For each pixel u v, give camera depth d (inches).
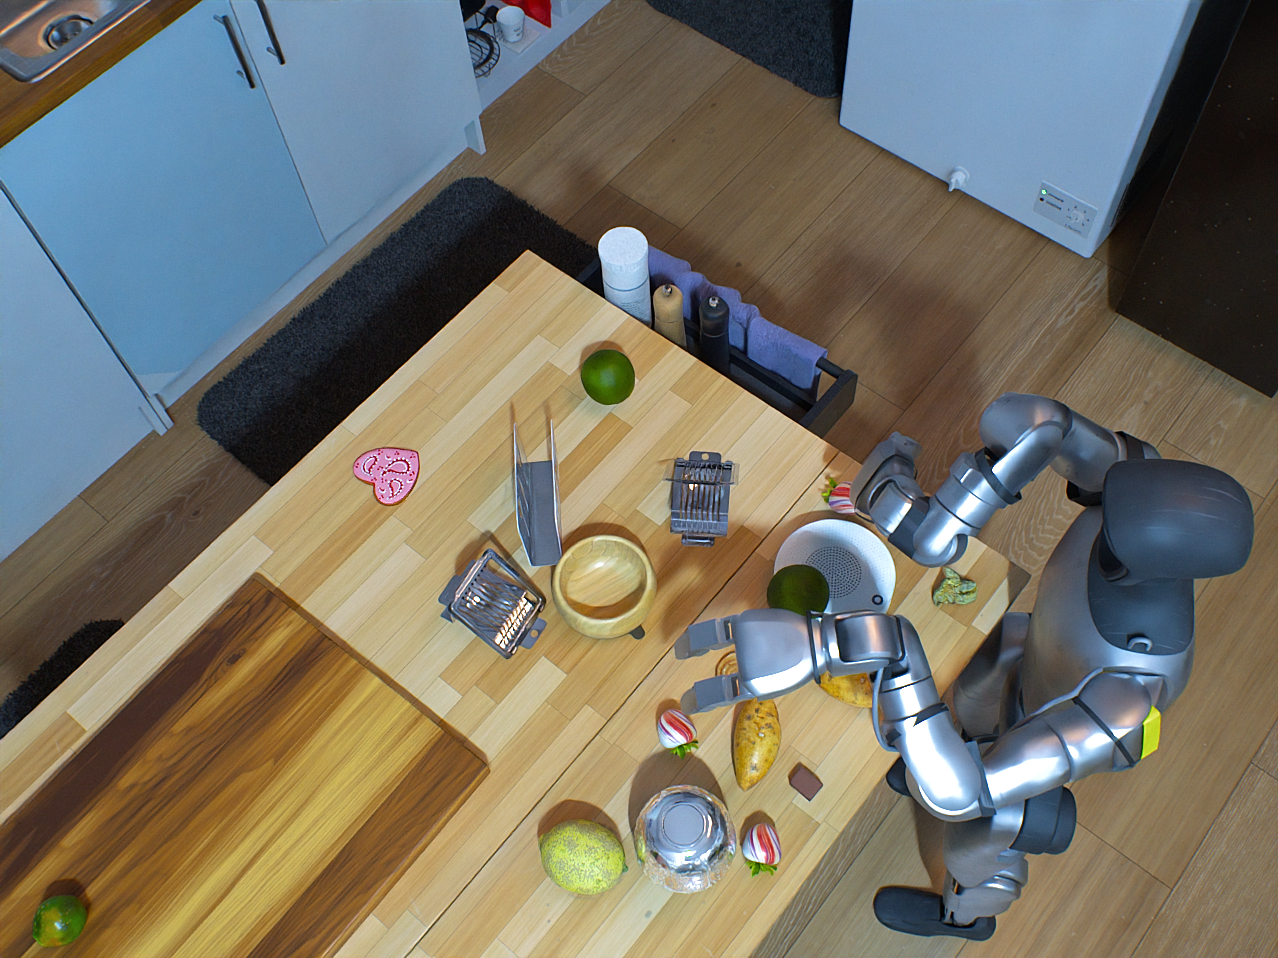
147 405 108.47
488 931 56.21
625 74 130.94
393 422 69.24
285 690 60.78
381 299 117.67
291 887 56.31
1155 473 47.79
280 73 98.84
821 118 126.96
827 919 90.18
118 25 85.66
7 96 82.83
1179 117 113.38
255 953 55.02
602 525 65.70
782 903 56.24
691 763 59.47
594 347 71.10
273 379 114.06
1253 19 83.85
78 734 61.37
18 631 103.38
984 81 109.61
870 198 121.75
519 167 125.39
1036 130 109.67
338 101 105.46
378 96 108.91
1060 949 88.61
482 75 126.47
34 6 95.67
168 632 63.77
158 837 57.62
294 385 113.55
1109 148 105.89
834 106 127.67
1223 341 105.52
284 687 60.85
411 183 123.11
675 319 70.89
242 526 66.51
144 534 107.24
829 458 67.08
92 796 58.66
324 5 98.59
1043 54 103.53
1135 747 51.28
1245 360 105.41
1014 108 109.54
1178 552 47.01
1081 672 53.15
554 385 69.99
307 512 66.76
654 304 70.21
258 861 56.92
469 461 67.86
